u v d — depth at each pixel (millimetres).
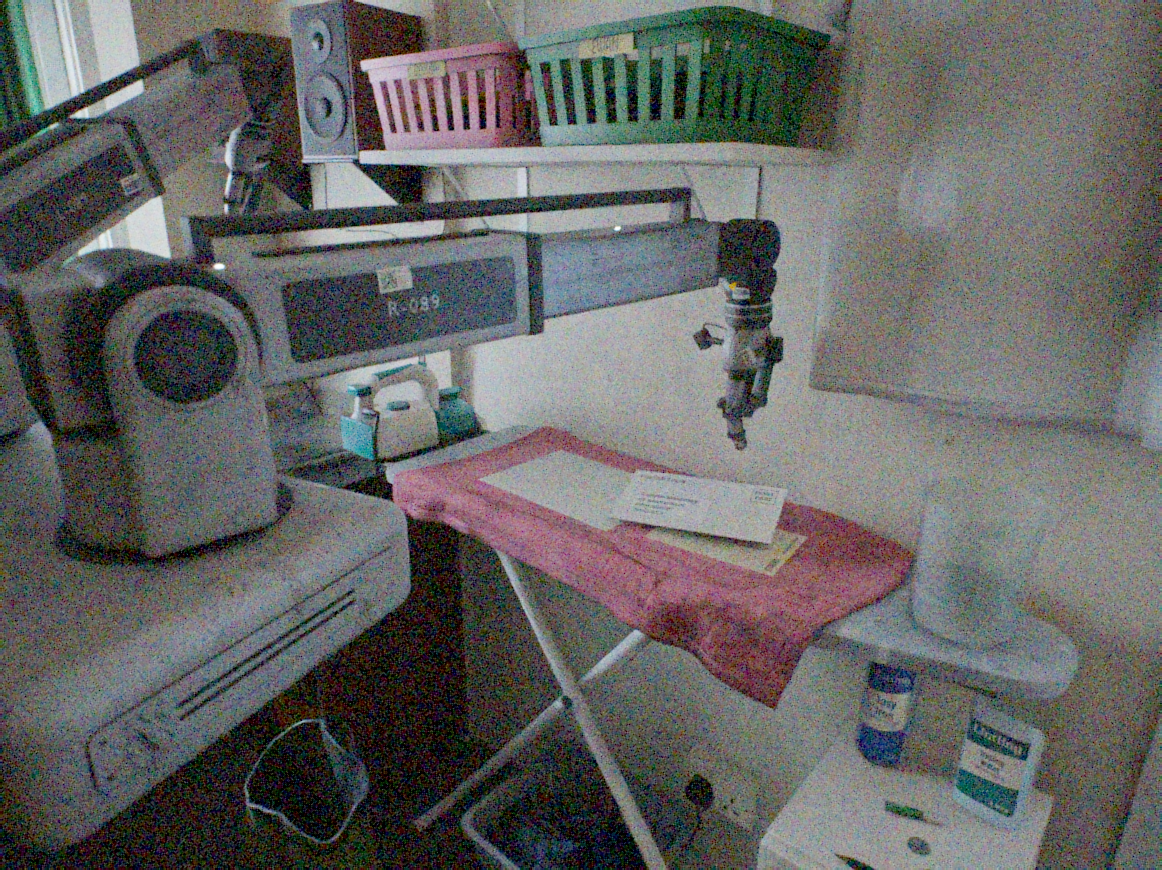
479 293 603
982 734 869
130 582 437
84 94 791
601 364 1308
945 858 844
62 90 1940
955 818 897
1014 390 829
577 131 931
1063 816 963
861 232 891
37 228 708
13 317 416
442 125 1087
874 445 1015
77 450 448
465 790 1608
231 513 466
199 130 919
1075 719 925
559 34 892
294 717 1699
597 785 1582
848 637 777
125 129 801
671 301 1179
